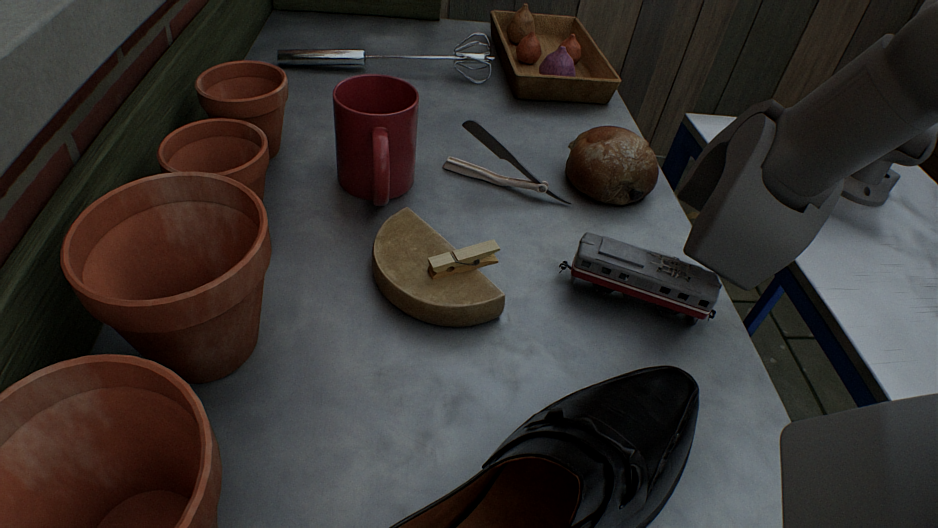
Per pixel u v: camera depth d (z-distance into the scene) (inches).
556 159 24.94
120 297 13.94
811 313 22.20
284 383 15.10
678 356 17.34
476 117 26.92
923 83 10.97
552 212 22.05
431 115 26.58
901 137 12.39
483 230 20.77
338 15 34.66
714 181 18.33
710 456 14.85
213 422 14.00
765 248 15.60
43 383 9.68
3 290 11.42
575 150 22.93
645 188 22.50
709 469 14.55
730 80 71.88
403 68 29.97
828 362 62.44
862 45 68.28
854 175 27.28
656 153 80.02
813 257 23.39
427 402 15.18
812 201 15.12
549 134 26.50
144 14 15.67
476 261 17.45
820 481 4.95
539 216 21.77
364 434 14.28
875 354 19.54
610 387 13.79
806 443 5.15
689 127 31.56
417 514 9.97
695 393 14.08
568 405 12.96
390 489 13.31
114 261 13.83
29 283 12.15
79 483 10.92
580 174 22.47
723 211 15.31
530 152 25.13
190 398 9.66
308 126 24.69
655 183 22.88
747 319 47.83
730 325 18.57
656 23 65.95
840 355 20.55
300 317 16.82
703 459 14.76
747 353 17.73
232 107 19.63
